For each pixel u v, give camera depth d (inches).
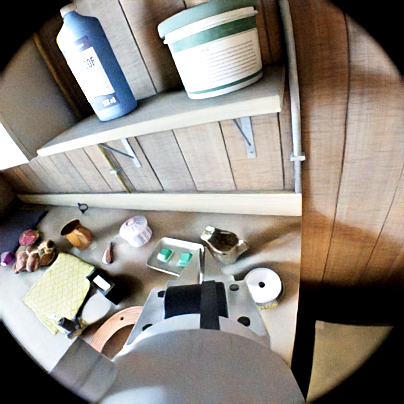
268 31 13.61
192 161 24.70
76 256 30.67
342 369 20.62
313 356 23.27
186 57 11.08
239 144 20.98
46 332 21.49
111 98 15.61
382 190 18.64
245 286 4.87
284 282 18.62
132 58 18.32
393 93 12.97
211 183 26.15
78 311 22.67
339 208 22.03
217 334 2.37
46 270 29.10
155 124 12.65
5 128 18.01
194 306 3.78
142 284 23.30
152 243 27.86
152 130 13.05
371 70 12.69
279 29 13.25
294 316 16.15
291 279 18.61
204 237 21.52
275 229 23.44
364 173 18.27
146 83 19.72
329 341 23.84
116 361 2.30
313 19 12.01
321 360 22.51
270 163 21.27
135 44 17.29
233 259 20.99
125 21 16.04
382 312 34.06
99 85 14.96
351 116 15.48
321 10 11.37
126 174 30.89
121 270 25.85
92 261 28.74
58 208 45.76
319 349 23.58
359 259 26.40
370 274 27.72
